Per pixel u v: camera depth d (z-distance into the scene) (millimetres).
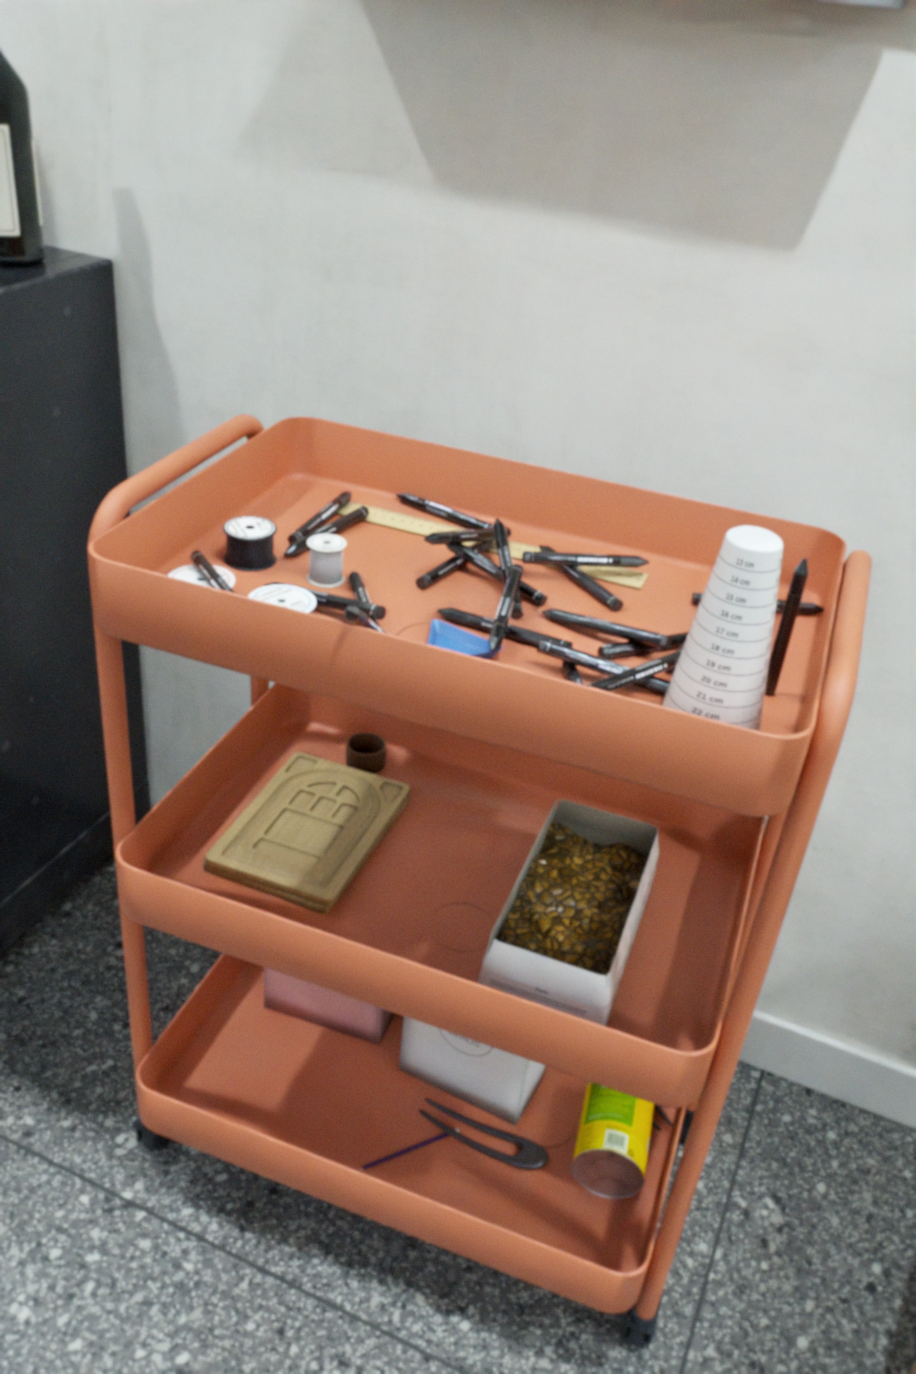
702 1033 1030
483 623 968
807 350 1113
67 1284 1228
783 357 1125
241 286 1335
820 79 1005
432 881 1166
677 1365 1212
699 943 1124
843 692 793
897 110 993
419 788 1292
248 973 1450
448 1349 1205
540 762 1291
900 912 1361
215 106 1246
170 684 1689
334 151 1214
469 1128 1288
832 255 1066
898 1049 1455
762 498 1199
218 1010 1397
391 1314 1231
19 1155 1349
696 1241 1332
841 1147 1456
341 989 1029
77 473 1422
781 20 997
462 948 1091
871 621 1212
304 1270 1263
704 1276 1297
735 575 792
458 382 1279
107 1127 1390
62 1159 1349
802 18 990
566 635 981
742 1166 1421
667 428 1206
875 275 1059
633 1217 1214
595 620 972
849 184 1033
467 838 1226
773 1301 1279
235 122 1245
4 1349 1167
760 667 825
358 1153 1249
